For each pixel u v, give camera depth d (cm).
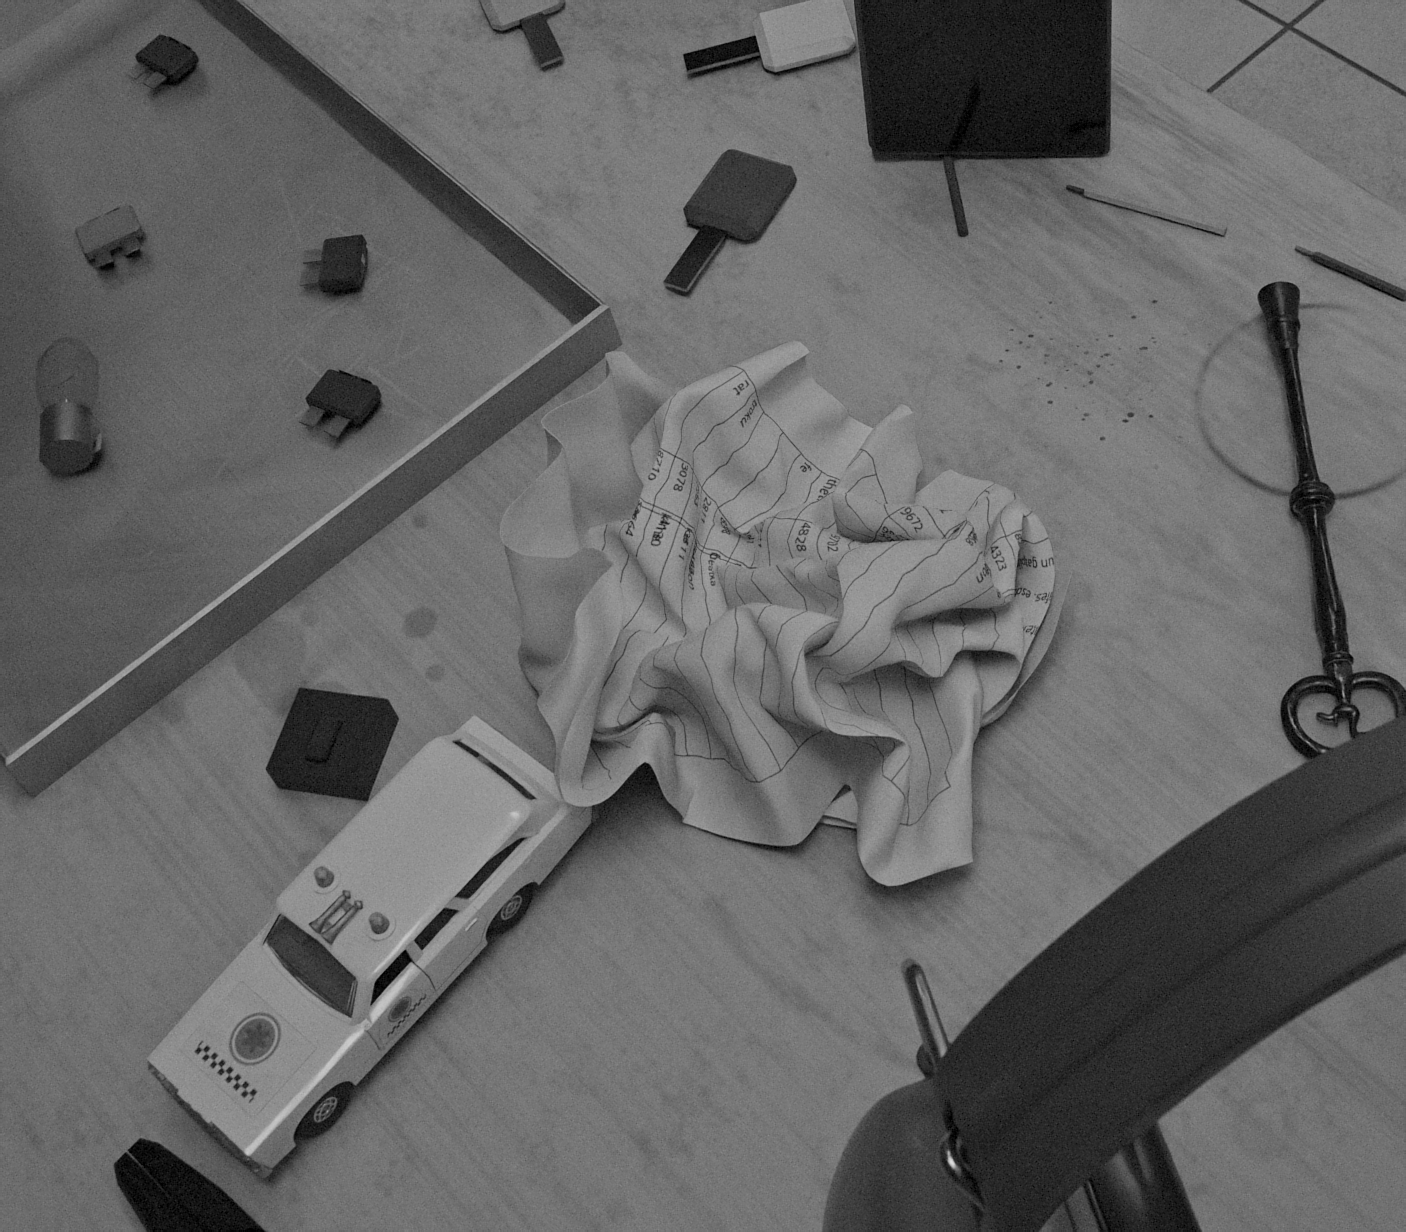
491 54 75.4
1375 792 32.0
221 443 66.1
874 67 66.6
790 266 67.7
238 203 72.3
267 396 67.0
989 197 68.4
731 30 74.5
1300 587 58.4
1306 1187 49.0
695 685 54.2
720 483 61.4
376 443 65.3
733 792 56.0
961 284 66.4
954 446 62.7
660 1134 51.7
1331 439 61.2
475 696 59.7
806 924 54.4
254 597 61.5
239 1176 52.4
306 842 57.7
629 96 73.2
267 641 61.7
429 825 53.8
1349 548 59.0
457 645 60.8
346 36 77.0
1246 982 31.7
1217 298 64.8
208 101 75.5
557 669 55.6
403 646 61.0
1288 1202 48.9
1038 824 55.3
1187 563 59.4
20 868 58.3
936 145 68.9
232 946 56.1
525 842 54.1
